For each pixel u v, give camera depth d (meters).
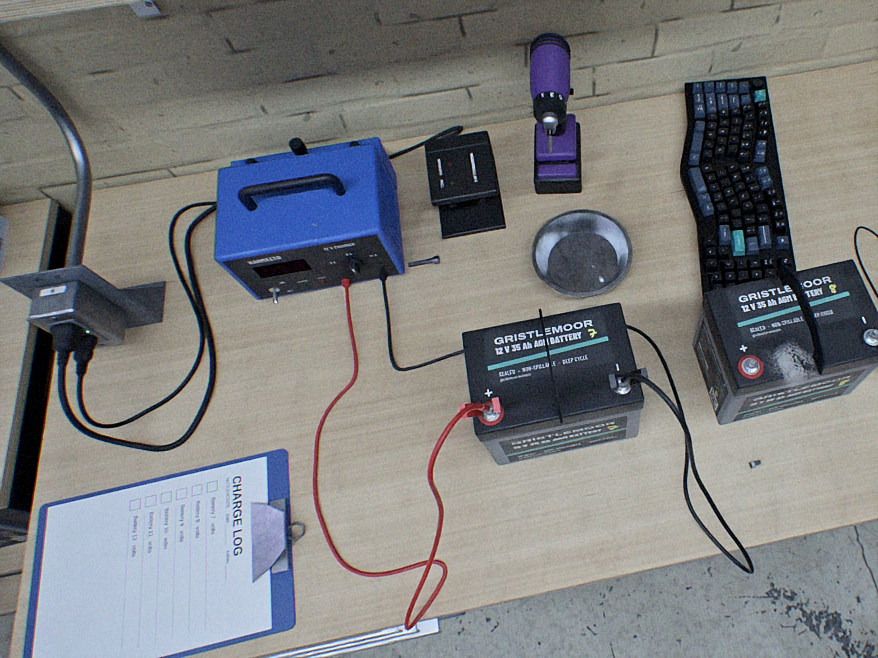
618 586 1.639
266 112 1.046
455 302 1.016
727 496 0.889
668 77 1.156
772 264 0.989
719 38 1.101
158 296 1.011
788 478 0.898
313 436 0.930
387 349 0.984
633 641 1.587
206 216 1.076
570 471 0.905
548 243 1.044
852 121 1.158
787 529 0.870
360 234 0.915
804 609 1.613
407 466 0.910
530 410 0.771
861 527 1.692
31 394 0.993
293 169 0.960
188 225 1.081
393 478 0.904
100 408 0.950
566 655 1.576
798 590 1.631
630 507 0.884
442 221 1.067
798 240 1.057
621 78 1.135
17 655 0.817
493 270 1.039
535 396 0.779
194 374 0.971
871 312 0.820
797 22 1.104
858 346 0.801
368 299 1.020
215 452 0.922
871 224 1.068
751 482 0.896
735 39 1.110
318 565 0.857
